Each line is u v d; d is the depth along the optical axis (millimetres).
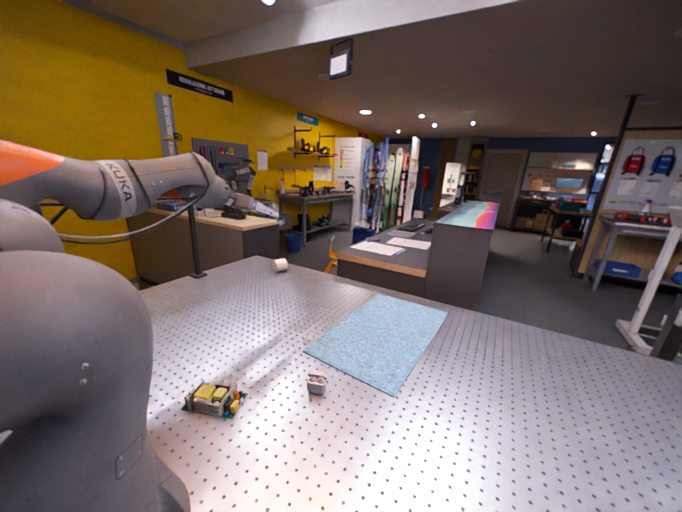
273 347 871
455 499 486
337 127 6176
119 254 2999
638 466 559
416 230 2354
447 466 541
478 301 3120
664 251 2235
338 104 4615
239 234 2148
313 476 511
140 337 322
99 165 614
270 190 4768
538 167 7008
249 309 1095
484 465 546
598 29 1976
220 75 3418
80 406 286
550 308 3037
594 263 3944
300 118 5062
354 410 657
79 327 262
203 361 794
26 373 234
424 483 509
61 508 284
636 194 3545
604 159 10310
